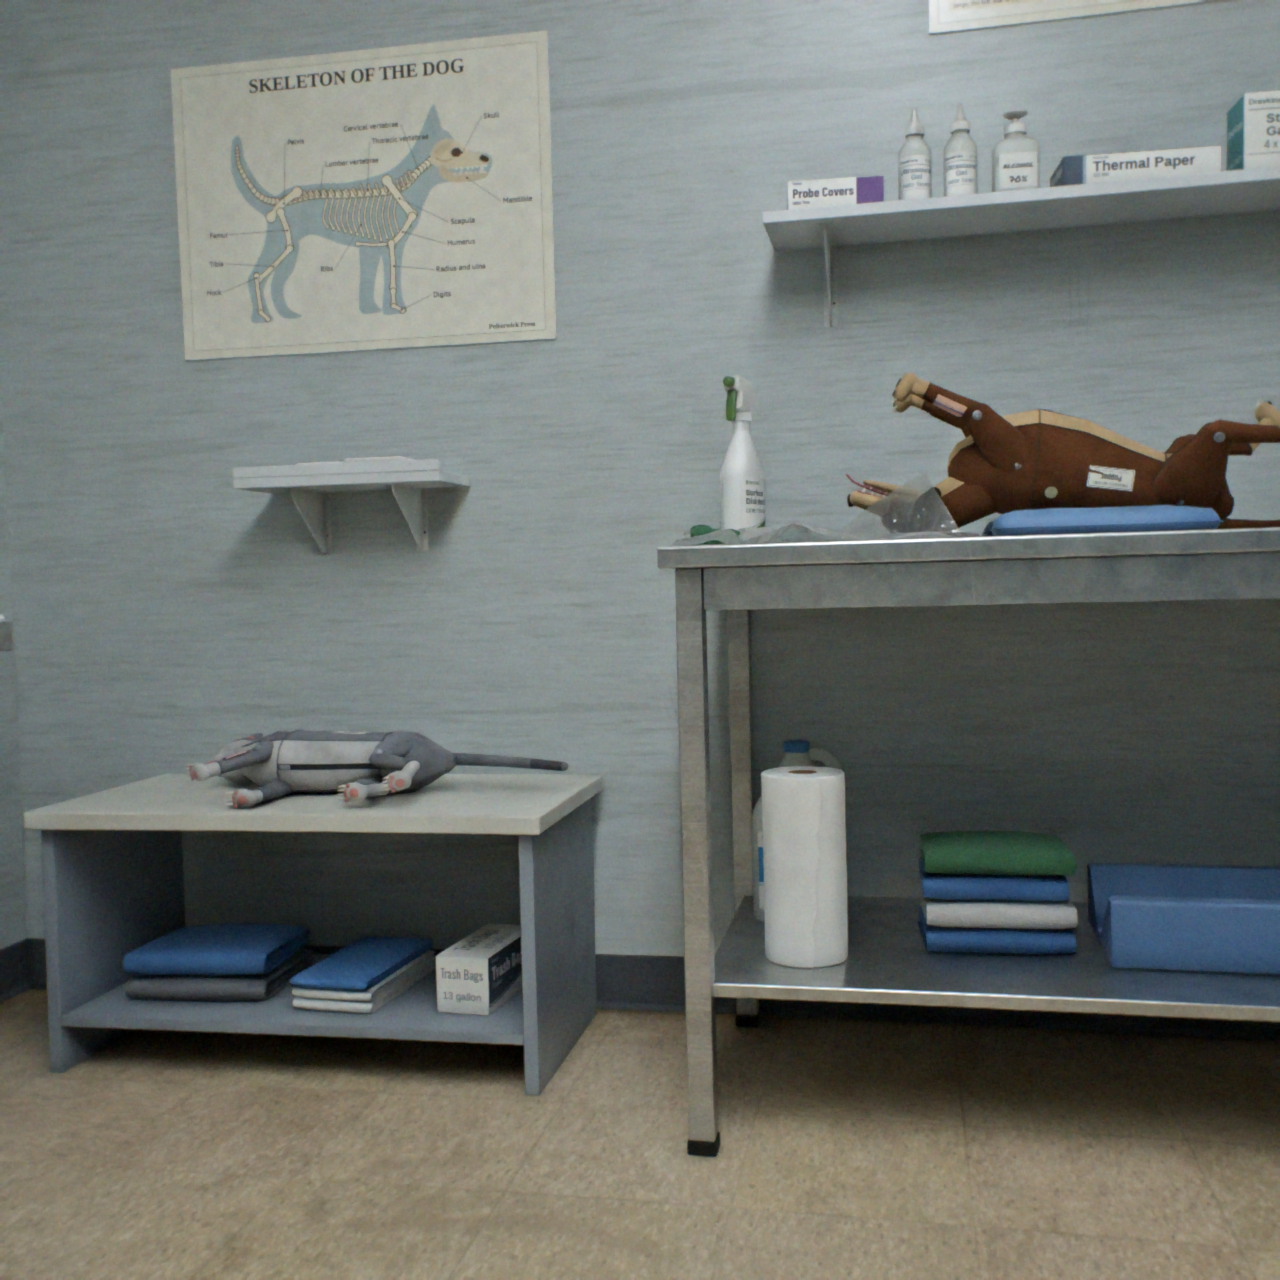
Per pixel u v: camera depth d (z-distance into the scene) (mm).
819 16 2379
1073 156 2151
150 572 2694
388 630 2600
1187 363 2287
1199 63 2261
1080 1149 1886
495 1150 1925
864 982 1881
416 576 2583
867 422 2398
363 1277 1588
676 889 2511
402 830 2124
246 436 2638
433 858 2605
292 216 2590
